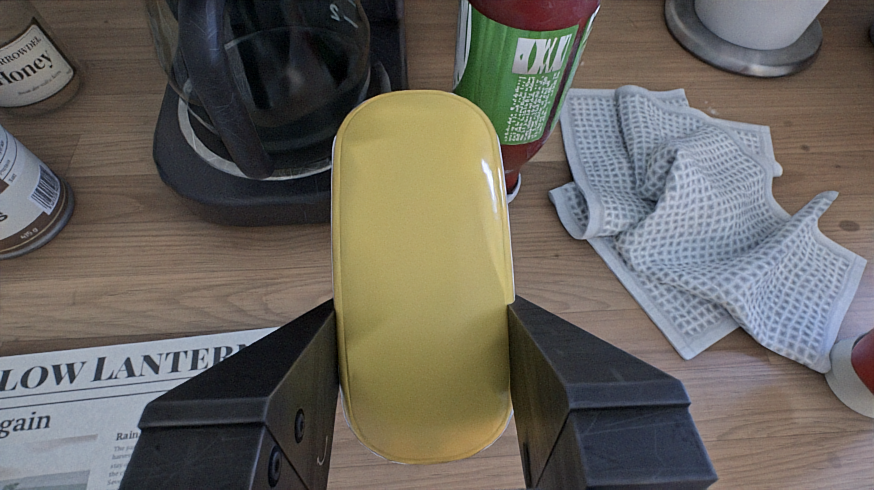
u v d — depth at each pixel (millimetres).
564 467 102
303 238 331
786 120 400
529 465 138
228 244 327
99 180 348
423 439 167
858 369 256
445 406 165
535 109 246
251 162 243
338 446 268
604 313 311
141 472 88
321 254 325
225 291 310
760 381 293
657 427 94
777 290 315
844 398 286
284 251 325
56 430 258
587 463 89
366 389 164
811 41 432
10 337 291
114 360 276
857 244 344
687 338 303
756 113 403
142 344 281
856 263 333
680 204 303
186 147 315
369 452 267
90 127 372
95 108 381
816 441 278
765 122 398
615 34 446
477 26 214
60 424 259
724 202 313
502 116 249
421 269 165
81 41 418
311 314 161
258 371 111
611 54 433
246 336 284
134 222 332
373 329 164
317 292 312
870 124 401
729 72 425
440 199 169
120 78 398
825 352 292
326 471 145
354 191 169
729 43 426
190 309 303
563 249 333
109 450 254
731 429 279
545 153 375
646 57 432
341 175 170
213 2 194
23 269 313
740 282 288
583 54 431
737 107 406
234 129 222
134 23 431
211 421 93
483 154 174
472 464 266
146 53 413
